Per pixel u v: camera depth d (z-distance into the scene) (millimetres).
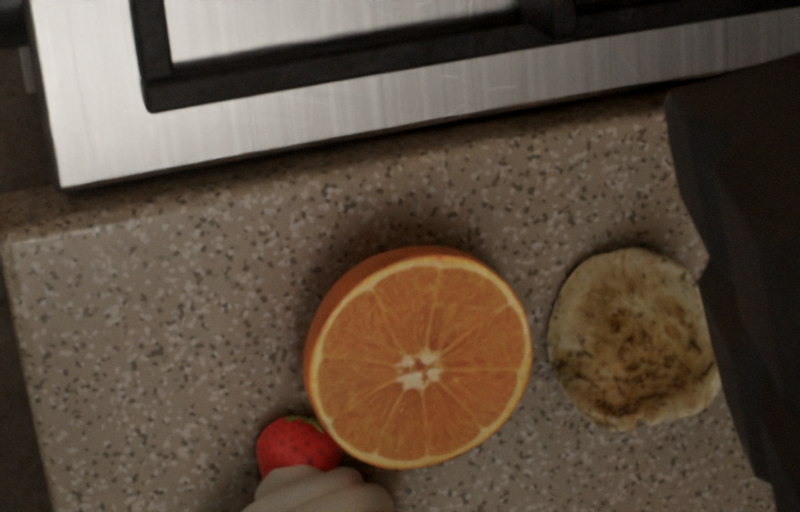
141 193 491
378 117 508
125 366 497
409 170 502
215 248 492
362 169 498
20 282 477
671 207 534
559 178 518
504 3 506
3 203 495
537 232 523
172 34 479
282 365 513
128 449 507
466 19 504
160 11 464
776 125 59
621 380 526
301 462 506
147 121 486
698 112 62
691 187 66
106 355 494
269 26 487
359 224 503
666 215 535
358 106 504
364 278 475
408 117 510
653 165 527
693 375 509
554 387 546
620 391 525
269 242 496
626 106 528
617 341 528
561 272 531
